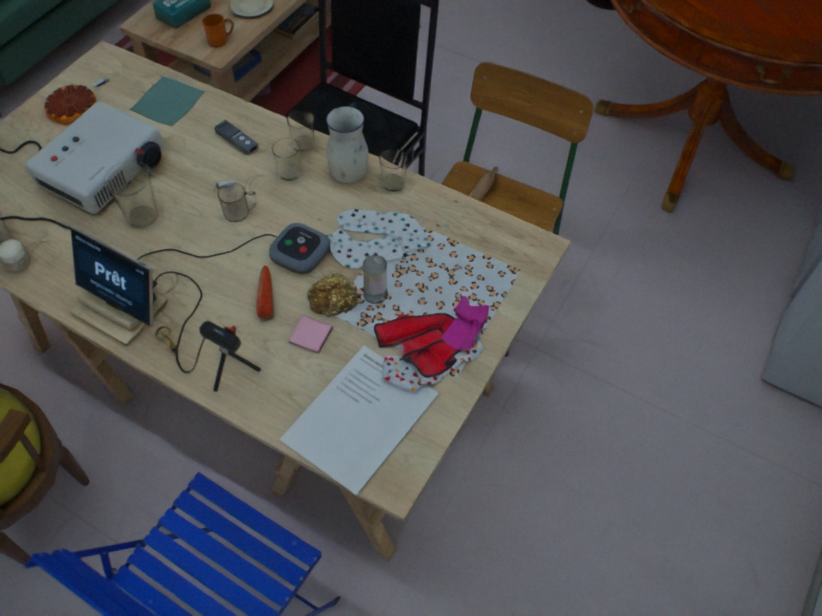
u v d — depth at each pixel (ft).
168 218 6.658
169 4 9.625
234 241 6.541
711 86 9.872
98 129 6.782
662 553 7.634
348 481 5.406
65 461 7.249
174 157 7.054
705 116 10.036
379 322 6.141
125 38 11.697
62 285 6.244
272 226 6.641
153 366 5.864
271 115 7.385
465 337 6.054
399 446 5.577
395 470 5.476
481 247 6.584
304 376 5.862
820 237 9.092
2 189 6.793
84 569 5.114
